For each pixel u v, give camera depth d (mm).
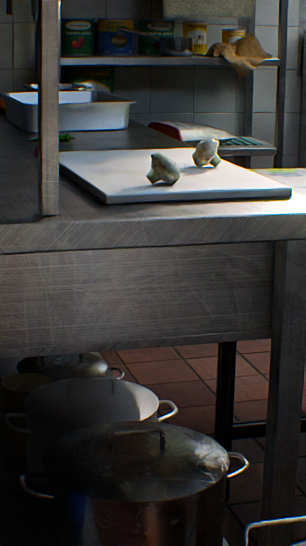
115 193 1355
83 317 1349
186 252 1365
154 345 1389
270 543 1483
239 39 4096
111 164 1604
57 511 1567
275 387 1422
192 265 1372
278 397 1416
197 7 3898
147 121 4402
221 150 4101
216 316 1403
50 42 1214
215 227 1302
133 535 1506
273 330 1418
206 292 1389
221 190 1399
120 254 1339
